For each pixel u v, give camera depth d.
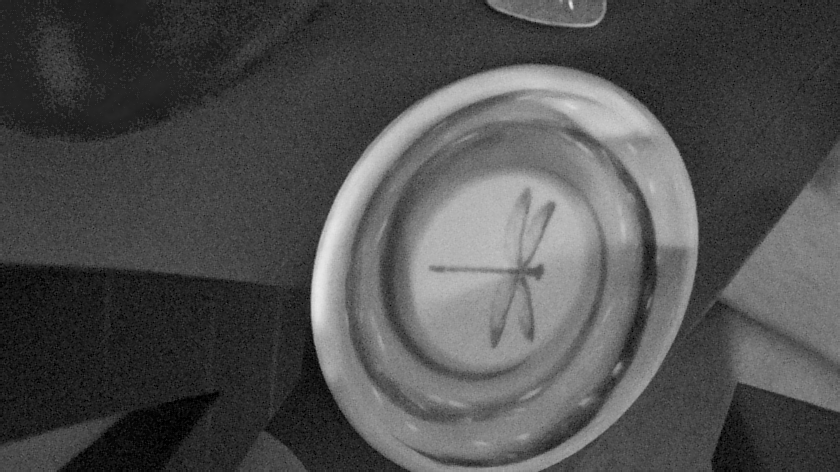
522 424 0.162
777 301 0.784
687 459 0.892
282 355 0.064
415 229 0.126
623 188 0.142
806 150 0.181
